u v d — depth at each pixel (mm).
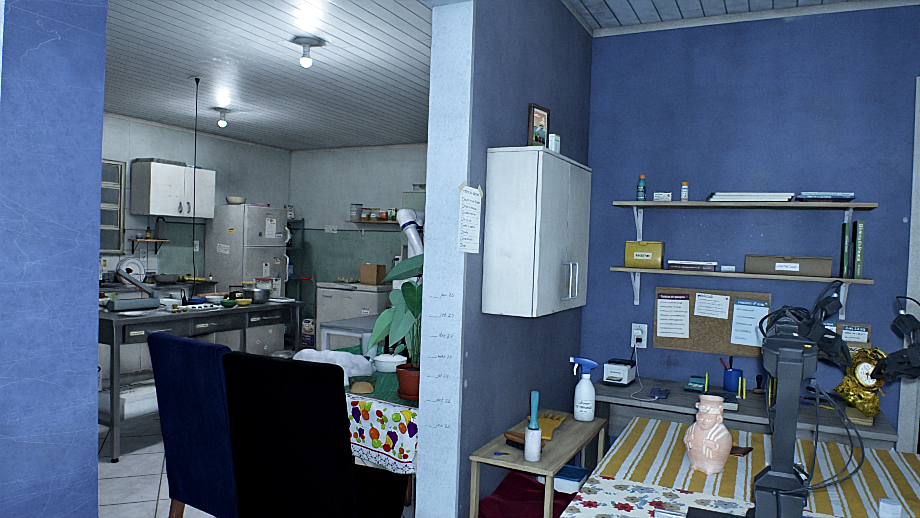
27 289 737
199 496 2357
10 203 715
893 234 2566
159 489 3240
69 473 792
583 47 3017
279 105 5227
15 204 720
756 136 2806
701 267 2757
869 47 2595
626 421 3005
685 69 2944
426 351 2042
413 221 5120
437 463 2028
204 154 6685
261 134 6737
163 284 5831
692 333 2925
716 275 2691
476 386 2102
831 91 2665
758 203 2611
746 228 2831
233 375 2042
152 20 3198
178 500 2450
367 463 3782
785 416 1189
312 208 7715
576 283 2286
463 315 1991
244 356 2040
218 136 6836
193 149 6554
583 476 2417
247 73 4222
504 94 2199
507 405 2355
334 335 6700
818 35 2684
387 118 5643
